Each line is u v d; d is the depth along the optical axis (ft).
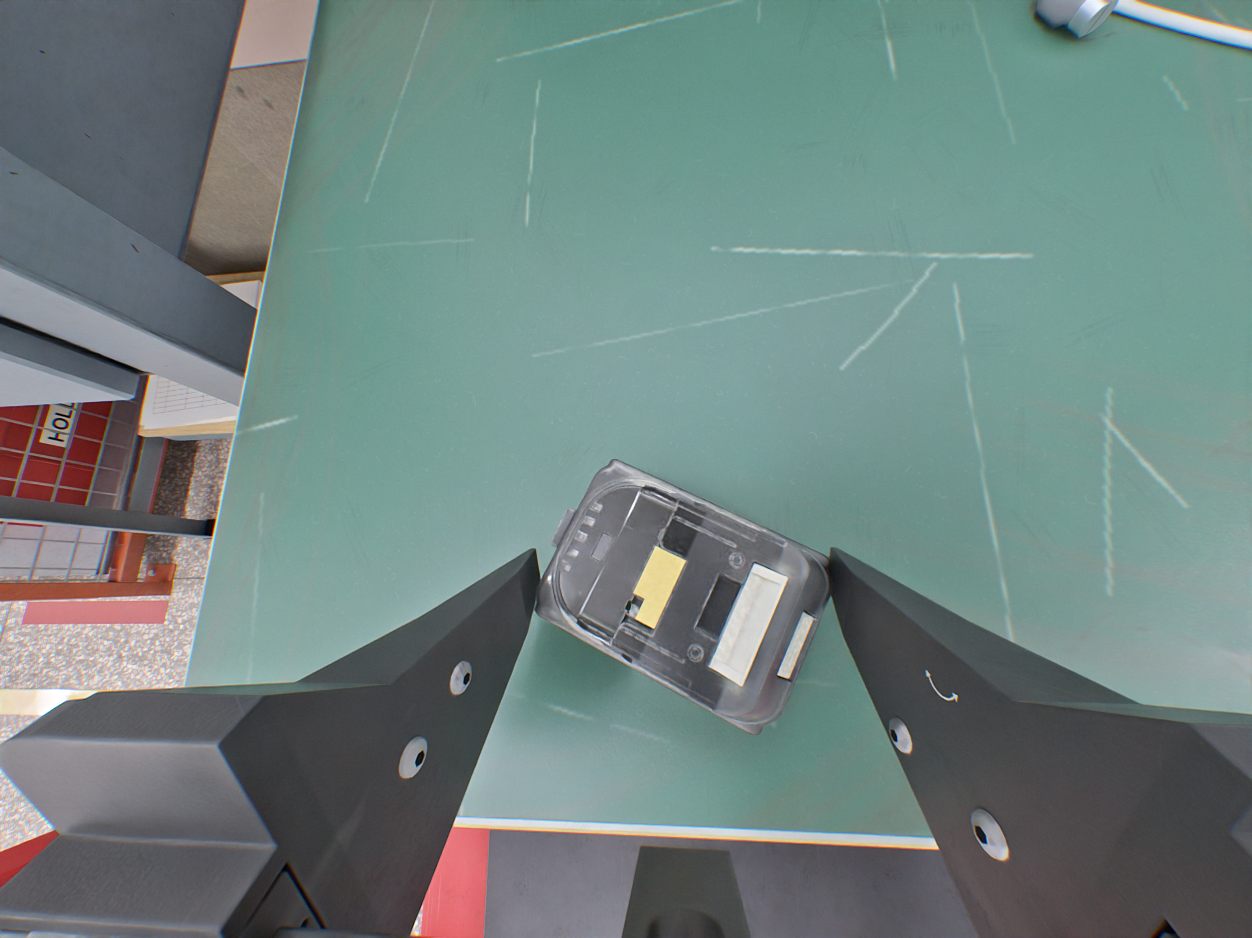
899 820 0.407
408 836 0.254
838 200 0.556
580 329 0.553
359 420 0.556
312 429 0.560
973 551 0.451
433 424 0.544
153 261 0.647
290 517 0.536
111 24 0.742
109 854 0.178
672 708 0.447
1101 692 0.211
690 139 0.599
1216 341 0.472
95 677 3.288
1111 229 0.511
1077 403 0.472
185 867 0.173
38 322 0.608
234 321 0.762
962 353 0.497
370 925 0.229
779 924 1.683
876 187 0.554
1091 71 0.559
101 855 0.178
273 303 0.610
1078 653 0.422
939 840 0.266
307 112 0.683
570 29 0.666
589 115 0.626
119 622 3.364
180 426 2.992
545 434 0.526
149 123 0.790
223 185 2.851
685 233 0.568
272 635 0.506
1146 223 0.508
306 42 2.118
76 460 3.103
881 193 0.552
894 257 0.531
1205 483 0.443
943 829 0.262
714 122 0.601
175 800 0.170
